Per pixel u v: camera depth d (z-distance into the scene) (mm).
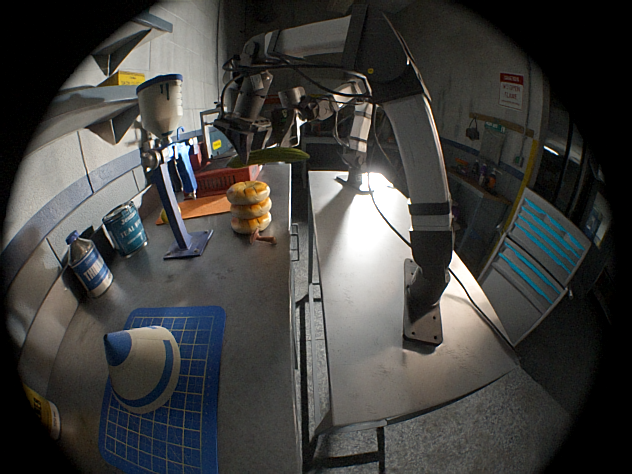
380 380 235
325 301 337
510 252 875
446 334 279
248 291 341
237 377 230
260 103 306
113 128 321
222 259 405
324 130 2811
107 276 325
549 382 649
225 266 388
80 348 203
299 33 154
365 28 105
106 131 299
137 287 338
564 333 911
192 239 454
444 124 1609
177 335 265
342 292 352
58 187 184
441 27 688
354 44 126
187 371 225
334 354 267
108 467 74
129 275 365
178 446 145
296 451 165
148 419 160
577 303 1136
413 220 247
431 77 1429
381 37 107
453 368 234
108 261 406
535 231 686
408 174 223
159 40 269
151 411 170
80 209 286
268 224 488
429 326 283
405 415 587
